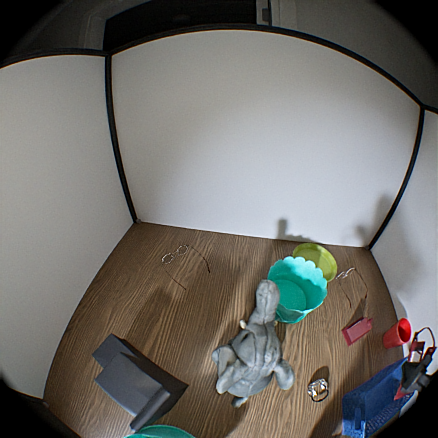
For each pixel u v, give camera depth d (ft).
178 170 1.938
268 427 0.507
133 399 0.395
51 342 0.748
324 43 0.693
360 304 1.375
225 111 1.440
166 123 1.590
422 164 0.879
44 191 0.916
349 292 1.545
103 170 1.704
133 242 2.217
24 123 0.488
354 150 1.359
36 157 0.745
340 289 1.603
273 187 1.872
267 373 0.638
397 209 1.489
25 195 0.703
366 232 1.967
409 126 0.839
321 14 0.530
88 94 1.072
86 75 0.904
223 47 1.001
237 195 2.024
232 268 1.944
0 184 0.412
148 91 1.360
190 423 0.572
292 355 1.088
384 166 1.319
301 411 0.582
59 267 1.125
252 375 0.628
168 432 0.399
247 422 0.584
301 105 1.248
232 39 0.929
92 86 1.067
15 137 0.449
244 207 2.114
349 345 1.008
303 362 1.008
